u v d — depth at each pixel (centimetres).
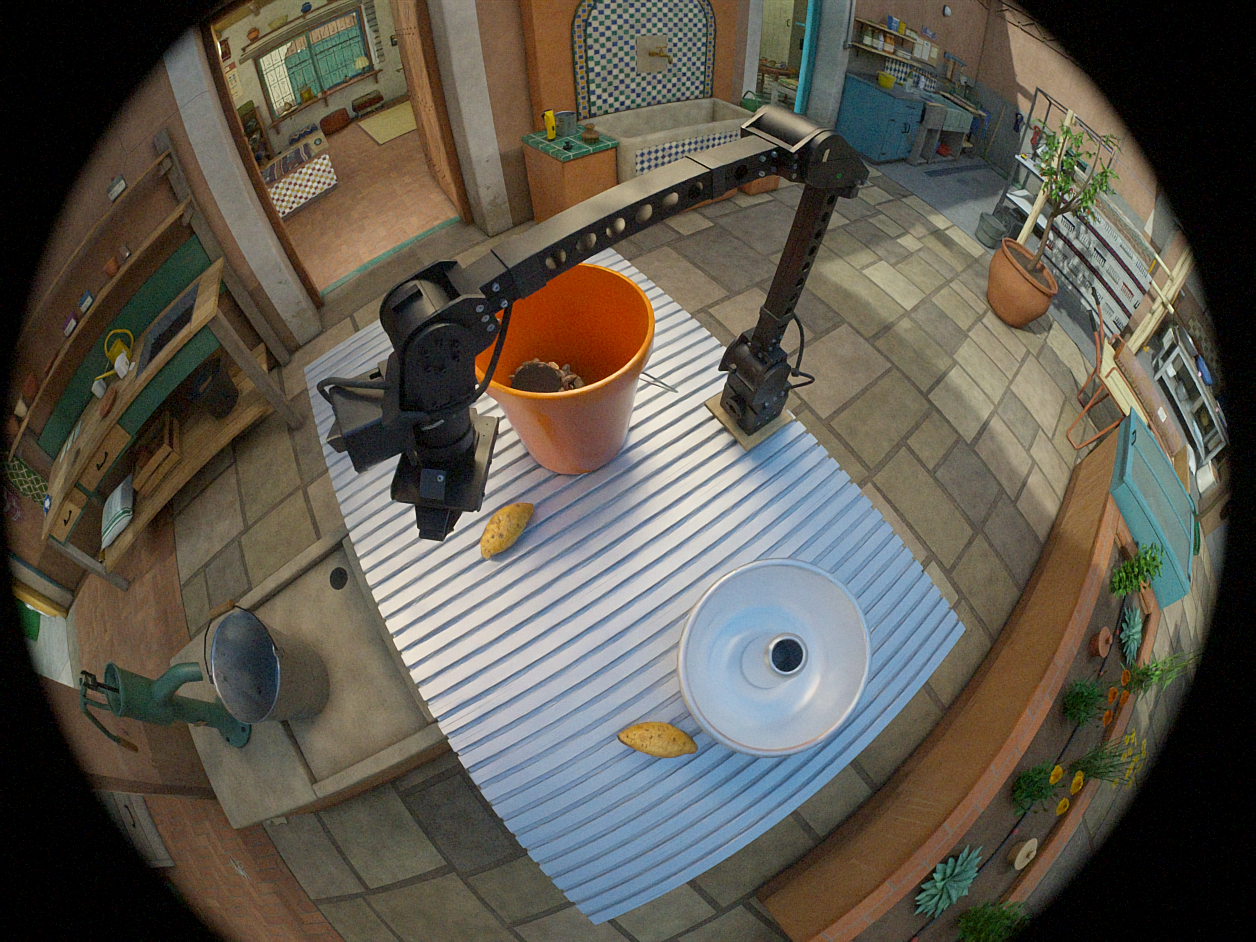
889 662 64.2
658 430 86.0
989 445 168.7
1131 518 90.2
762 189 254.4
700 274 215.7
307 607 96.8
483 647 69.4
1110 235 128.9
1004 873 49.3
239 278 151.1
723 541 76.8
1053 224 179.9
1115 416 178.1
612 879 49.9
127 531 132.2
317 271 239.6
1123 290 141.6
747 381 70.8
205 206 109.9
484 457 45.7
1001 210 246.6
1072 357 201.2
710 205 247.8
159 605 137.7
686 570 73.5
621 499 79.5
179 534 156.3
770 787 56.5
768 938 84.1
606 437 71.8
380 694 88.0
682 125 219.2
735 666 64.5
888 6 175.1
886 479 162.8
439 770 119.5
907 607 68.2
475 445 42.9
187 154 82.1
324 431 88.3
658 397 90.3
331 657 91.3
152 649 125.9
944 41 225.3
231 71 225.8
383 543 77.4
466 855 104.8
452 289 34.1
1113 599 86.1
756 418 78.4
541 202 209.8
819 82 266.1
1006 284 186.8
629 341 72.9
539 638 70.2
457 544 76.3
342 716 84.6
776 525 76.6
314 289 208.5
